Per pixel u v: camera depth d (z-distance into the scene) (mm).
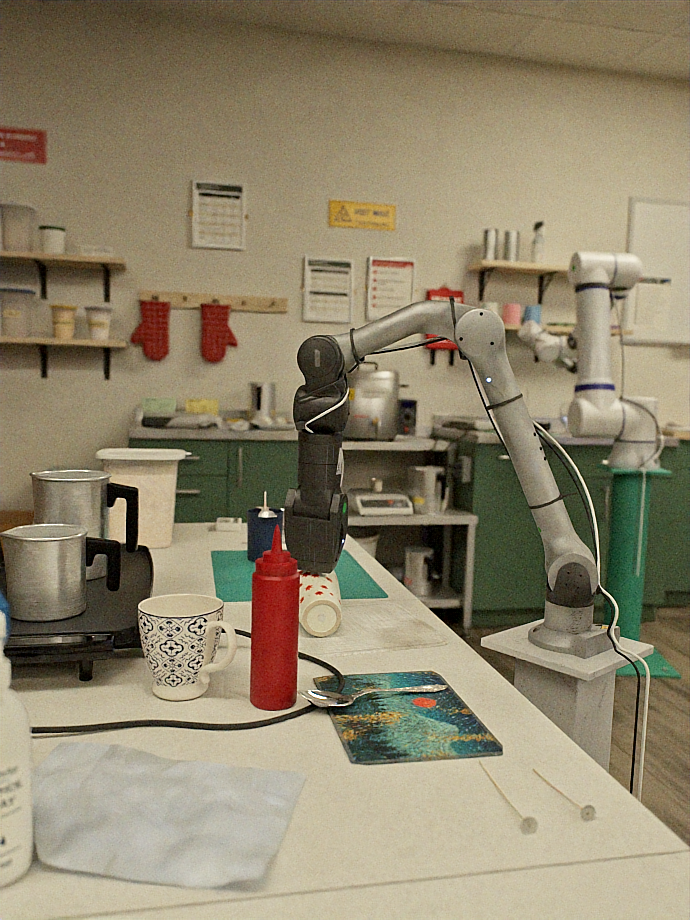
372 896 581
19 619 1029
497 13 3492
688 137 4223
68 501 1211
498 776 766
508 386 1071
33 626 1011
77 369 3700
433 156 3944
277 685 895
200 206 3725
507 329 3937
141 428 3189
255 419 3645
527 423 1076
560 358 3844
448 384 4092
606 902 583
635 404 3101
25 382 3659
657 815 2091
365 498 3427
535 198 4081
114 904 564
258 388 3595
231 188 3746
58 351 3674
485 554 3570
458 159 3973
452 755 800
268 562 894
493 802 718
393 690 941
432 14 3530
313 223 3856
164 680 913
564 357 3722
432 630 1203
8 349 3627
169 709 896
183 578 1478
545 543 1089
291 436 3302
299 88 3772
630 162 4169
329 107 3811
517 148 4031
